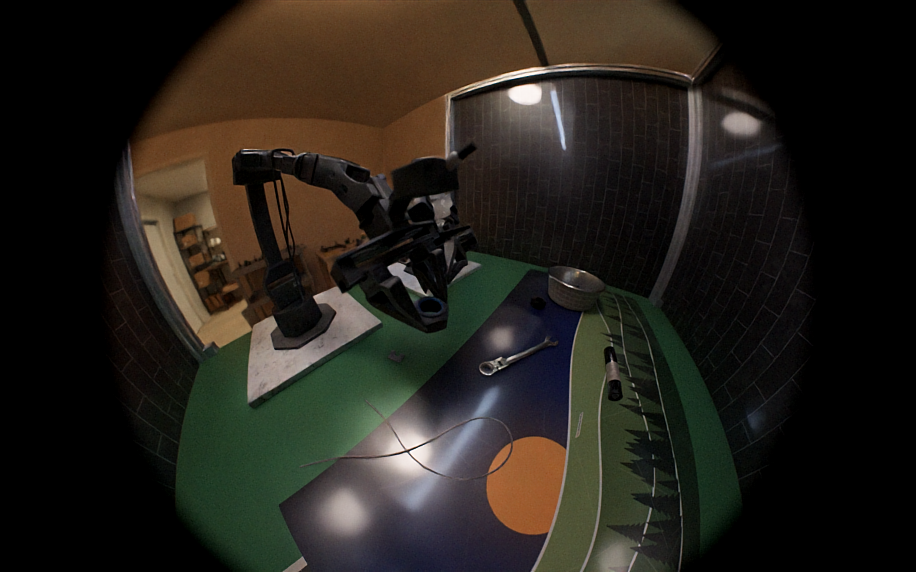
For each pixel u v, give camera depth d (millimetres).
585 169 507
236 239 853
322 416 189
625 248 531
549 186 635
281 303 286
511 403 235
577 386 245
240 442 89
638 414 163
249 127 517
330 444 154
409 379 280
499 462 155
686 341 254
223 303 1583
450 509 104
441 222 357
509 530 77
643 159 335
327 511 72
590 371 268
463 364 311
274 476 80
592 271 667
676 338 290
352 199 141
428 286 233
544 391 248
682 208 297
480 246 999
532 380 271
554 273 566
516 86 459
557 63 510
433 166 99
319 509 70
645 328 354
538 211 718
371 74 664
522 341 363
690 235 286
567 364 293
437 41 442
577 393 232
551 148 546
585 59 381
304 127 973
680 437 91
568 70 287
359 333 357
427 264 316
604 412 188
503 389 260
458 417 218
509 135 617
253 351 246
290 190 1185
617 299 517
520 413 218
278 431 139
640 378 222
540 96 438
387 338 373
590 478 109
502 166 716
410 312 167
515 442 178
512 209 791
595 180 503
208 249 1265
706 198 182
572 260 711
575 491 101
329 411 200
